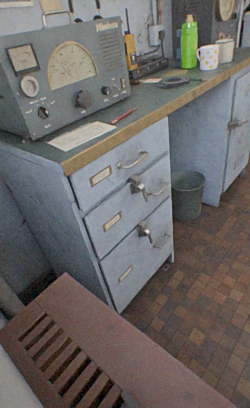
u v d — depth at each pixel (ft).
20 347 1.200
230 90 3.877
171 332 3.445
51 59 2.101
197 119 4.512
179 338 3.367
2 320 2.760
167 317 3.622
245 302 3.628
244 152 5.416
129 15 3.788
